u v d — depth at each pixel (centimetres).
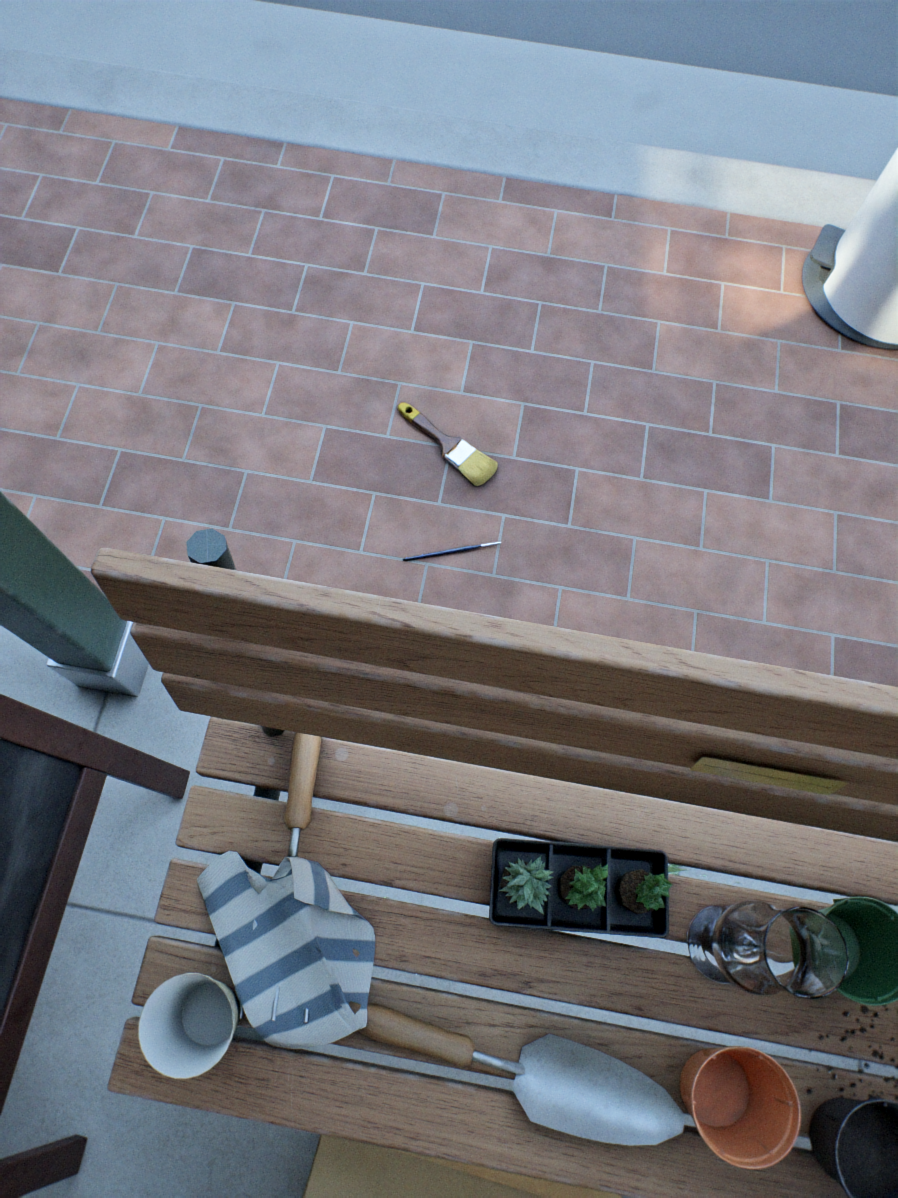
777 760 65.4
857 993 78.4
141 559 57.8
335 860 86.3
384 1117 78.7
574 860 86.6
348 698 69.6
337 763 89.6
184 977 74.8
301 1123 78.4
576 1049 79.3
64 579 108.2
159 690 138.6
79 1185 115.2
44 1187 115.0
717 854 87.4
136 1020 81.2
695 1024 82.0
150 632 65.8
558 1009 123.9
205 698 75.9
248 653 65.5
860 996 77.2
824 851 87.7
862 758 63.8
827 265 164.5
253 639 62.3
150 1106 118.5
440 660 59.9
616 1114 77.6
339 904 82.2
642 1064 80.7
